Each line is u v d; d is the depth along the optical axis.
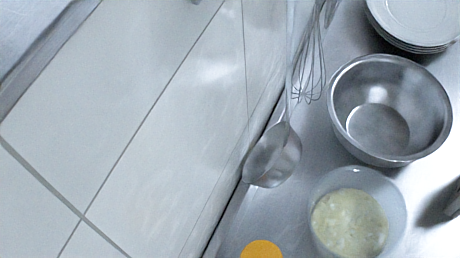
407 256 0.500
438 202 0.535
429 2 0.713
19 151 0.146
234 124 0.414
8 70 0.127
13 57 0.130
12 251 0.158
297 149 0.436
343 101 0.616
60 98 0.159
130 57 0.198
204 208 0.415
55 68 0.151
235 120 0.413
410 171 0.563
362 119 0.614
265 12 0.384
